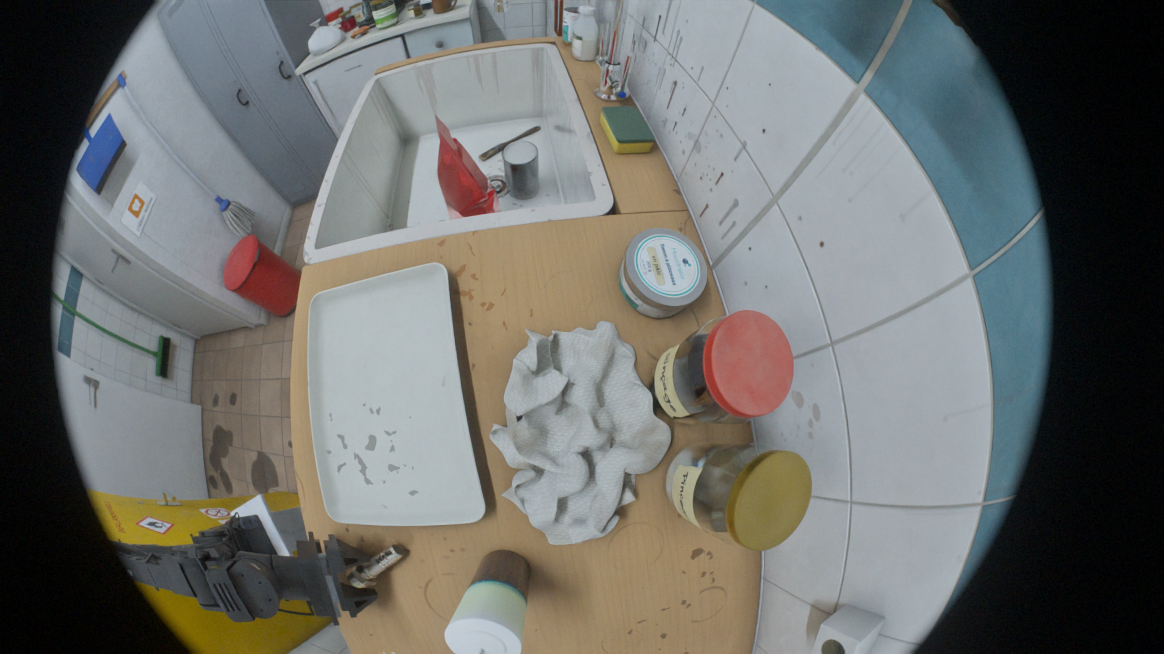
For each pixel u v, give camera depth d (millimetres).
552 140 764
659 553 268
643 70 440
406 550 263
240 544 249
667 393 273
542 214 418
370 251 394
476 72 654
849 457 161
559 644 221
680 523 280
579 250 394
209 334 1229
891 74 69
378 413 318
